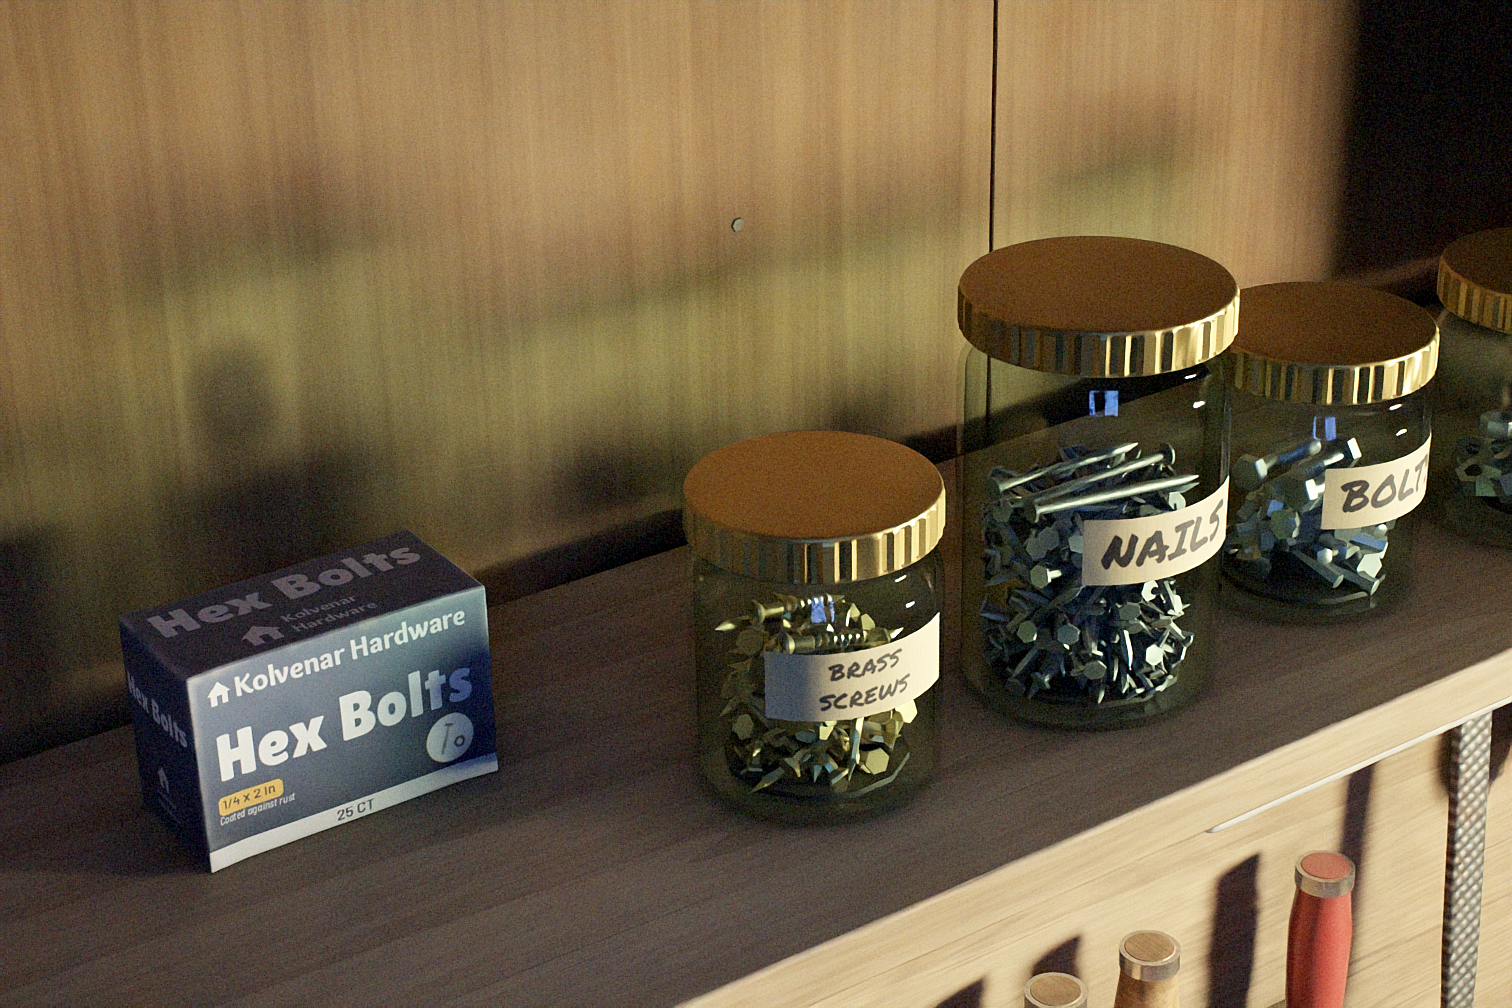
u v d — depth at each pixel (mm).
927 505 760
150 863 775
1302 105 1109
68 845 785
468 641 794
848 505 762
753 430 997
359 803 792
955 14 983
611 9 896
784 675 761
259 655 754
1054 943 1190
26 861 778
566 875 765
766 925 740
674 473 982
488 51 874
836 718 767
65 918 751
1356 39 1114
